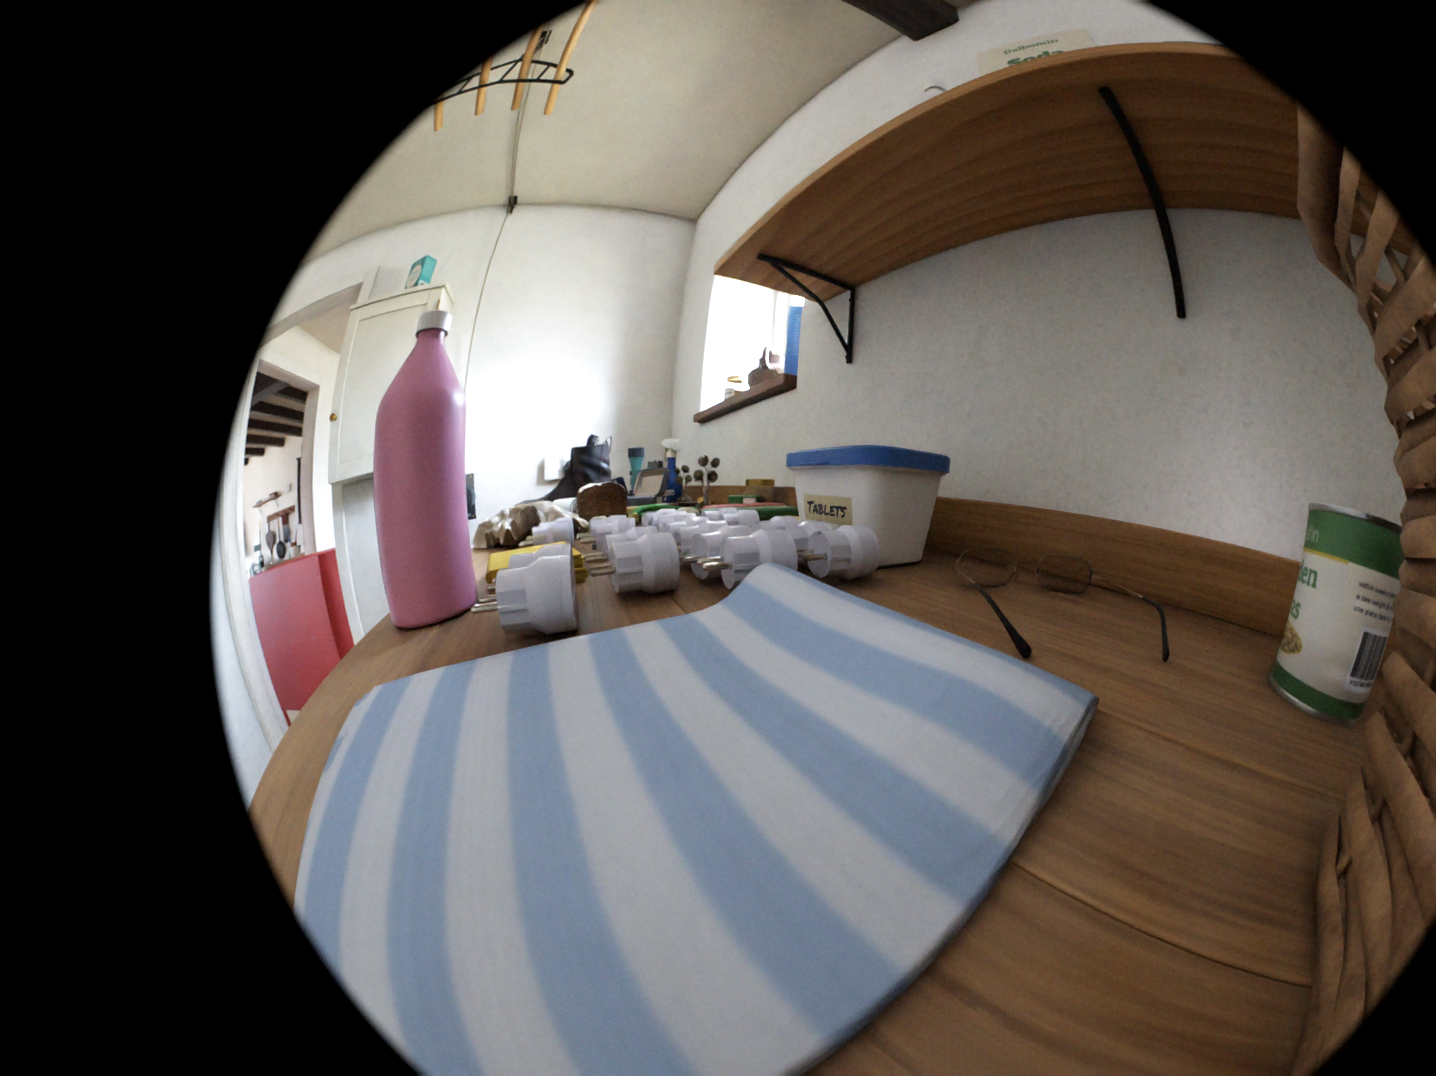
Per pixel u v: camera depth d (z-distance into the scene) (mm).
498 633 169
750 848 72
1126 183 180
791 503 743
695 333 1116
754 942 50
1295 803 66
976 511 449
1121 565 332
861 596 281
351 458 414
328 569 555
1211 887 53
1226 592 256
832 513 384
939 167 234
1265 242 128
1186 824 75
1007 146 184
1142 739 118
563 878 51
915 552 395
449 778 61
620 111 350
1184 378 257
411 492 131
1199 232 179
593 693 120
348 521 506
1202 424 257
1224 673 165
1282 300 147
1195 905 50
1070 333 330
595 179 634
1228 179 98
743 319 1111
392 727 64
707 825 76
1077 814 88
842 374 606
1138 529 313
